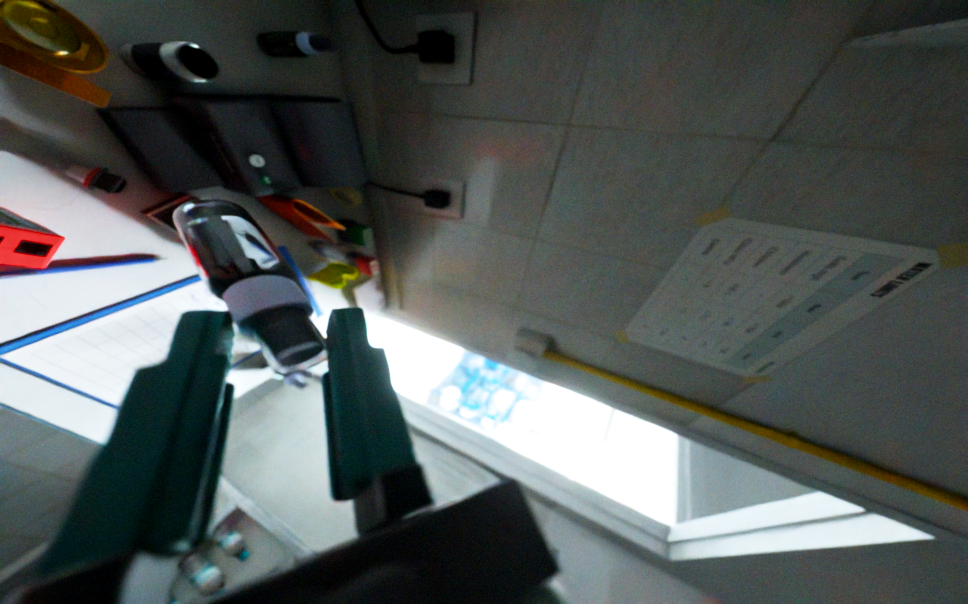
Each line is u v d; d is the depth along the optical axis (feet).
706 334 1.519
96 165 0.983
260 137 1.129
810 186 1.013
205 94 1.023
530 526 0.204
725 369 1.595
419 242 2.091
